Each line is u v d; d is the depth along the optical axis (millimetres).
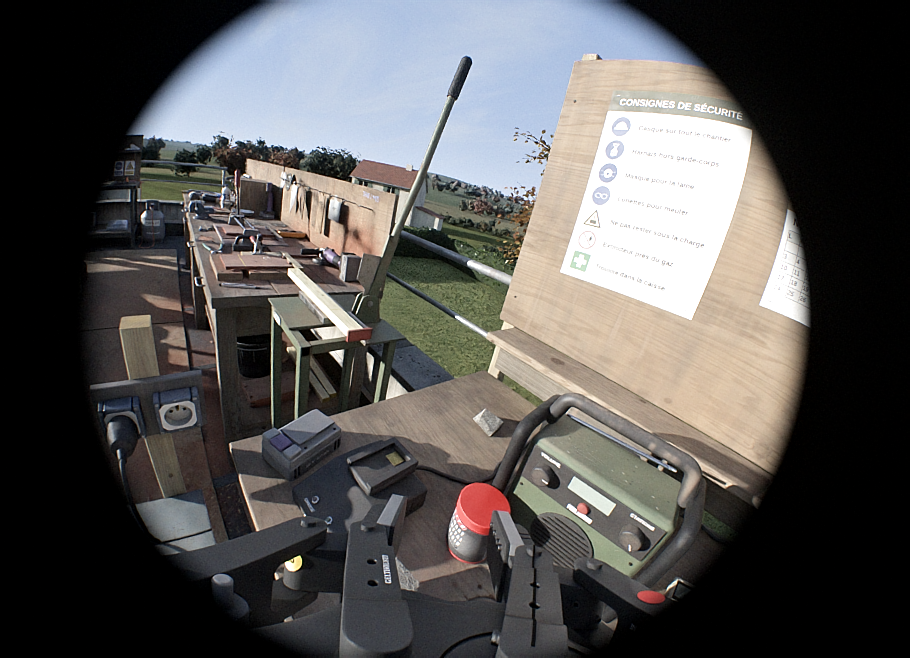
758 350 492
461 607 66
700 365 568
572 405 447
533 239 820
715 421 551
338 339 908
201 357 2003
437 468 598
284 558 77
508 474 455
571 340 768
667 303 604
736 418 523
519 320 874
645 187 611
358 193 1513
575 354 763
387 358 1046
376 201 1400
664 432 546
